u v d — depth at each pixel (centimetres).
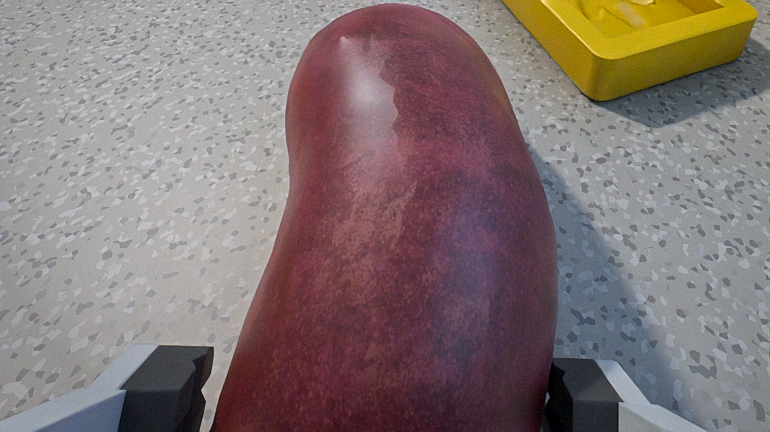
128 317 15.0
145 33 26.1
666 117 21.4
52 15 27.4
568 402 9.5
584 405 9.3
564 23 22.3
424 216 9.3
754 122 21.2
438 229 9.2
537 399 9.3
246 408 8.5
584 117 21.3
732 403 13.4
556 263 11.1
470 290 8.8
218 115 21.4
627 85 21.7
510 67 23.9
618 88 21.6
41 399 13.5
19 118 21.3
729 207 18.0
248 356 9.0
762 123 21.2
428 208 9.4
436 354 8.2
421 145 10.3
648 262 16.3
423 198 9.5
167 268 16.1
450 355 8.3
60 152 19.9
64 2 28.4
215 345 14.4
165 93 22.5
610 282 15.8
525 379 9.1
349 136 10.7
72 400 8.1
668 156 19.7
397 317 8.4
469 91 11.9
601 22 24.5
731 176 19.0
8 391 13.6
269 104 21.9
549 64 24.1
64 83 23.1
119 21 26.9
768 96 22.5
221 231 17.1
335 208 9.7
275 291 9.4
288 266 9.5
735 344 14.5
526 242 10.1
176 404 8.5
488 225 9.6
